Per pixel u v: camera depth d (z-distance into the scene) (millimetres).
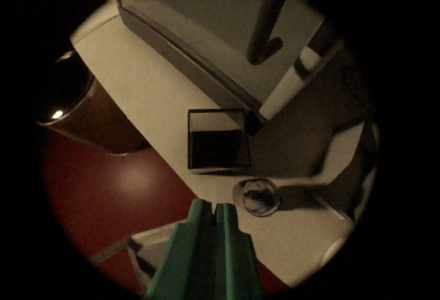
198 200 78
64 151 1136
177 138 264
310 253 211
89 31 349
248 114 214
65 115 533
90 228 973
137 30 298
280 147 265
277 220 228
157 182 1097
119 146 992
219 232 57
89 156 1134
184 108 282
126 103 281
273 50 106
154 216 1025
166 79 300
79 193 1044
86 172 1095
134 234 866
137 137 1098
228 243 51
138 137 1112
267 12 65
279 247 215
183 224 58
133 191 1071
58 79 589
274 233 222
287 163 256
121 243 748
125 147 1052
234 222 65
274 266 206
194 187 240
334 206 204
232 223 63
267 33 76
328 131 278
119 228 988
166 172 1120
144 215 1024
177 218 1028
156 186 1088
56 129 591
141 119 272
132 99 284
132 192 1068
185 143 261
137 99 285
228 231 57
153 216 1025
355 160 257
